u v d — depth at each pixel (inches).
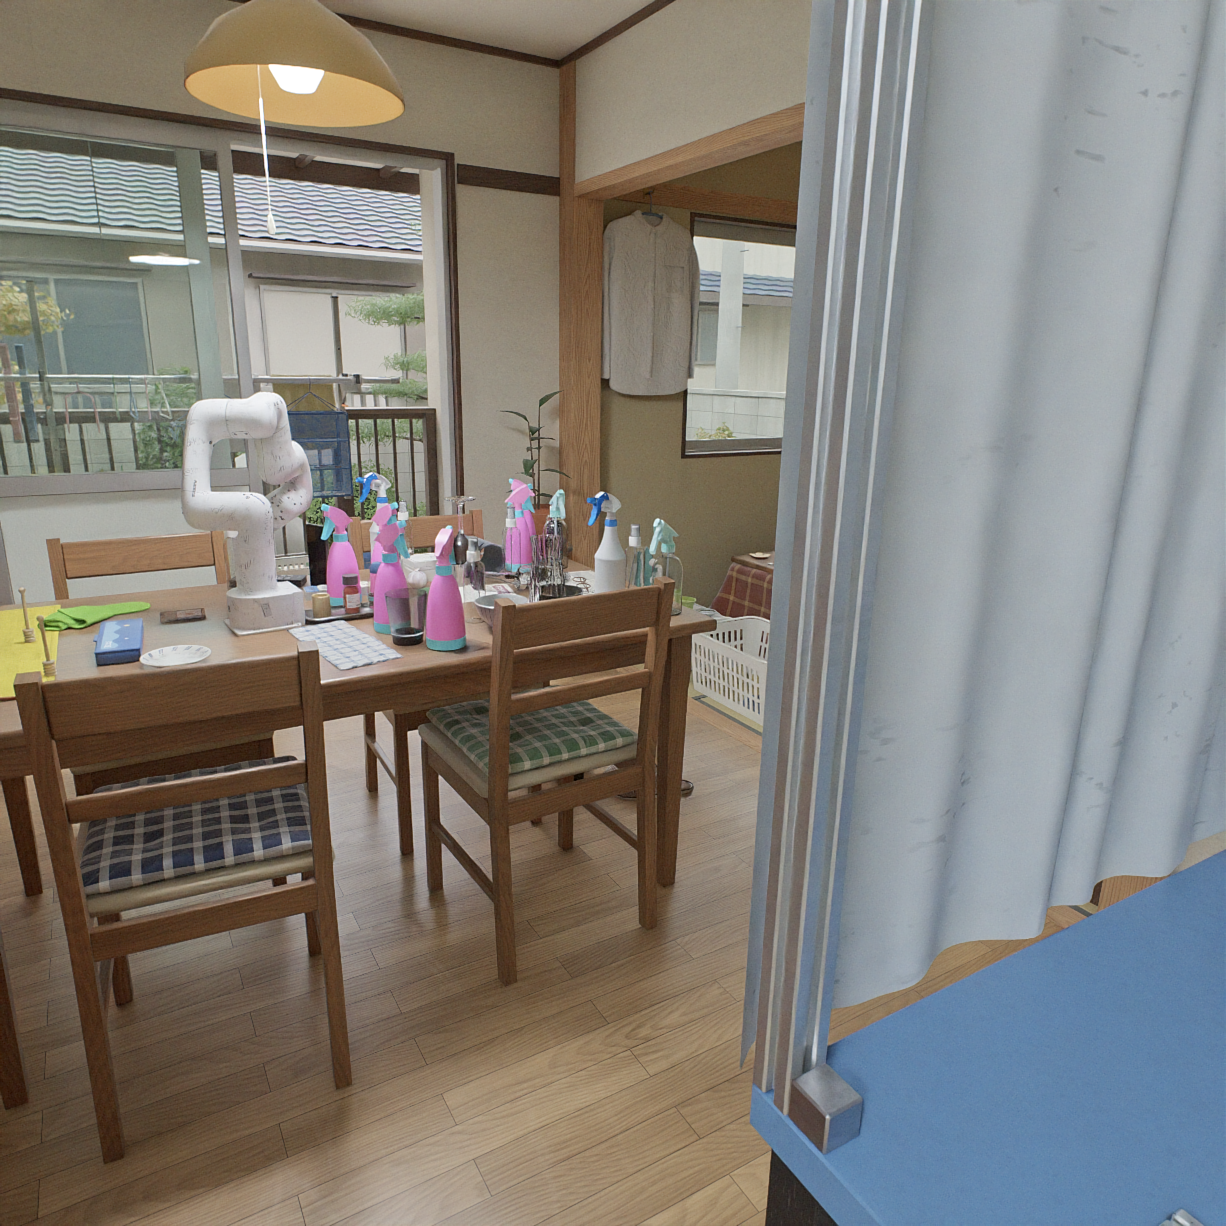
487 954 74.64
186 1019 66.69
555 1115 58.69
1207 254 22.30
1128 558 24.33
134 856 55.08
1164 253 20.84
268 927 77.71
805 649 17.04
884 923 22.49
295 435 180.81
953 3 16.52
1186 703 27.24
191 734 58.75
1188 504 25.29
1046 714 23.62
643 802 75.64
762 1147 56.54
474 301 136.39
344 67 59.55
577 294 139.74
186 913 54.20
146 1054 63.26
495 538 148.21
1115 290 20.68
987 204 17.99
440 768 76.85
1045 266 19.51
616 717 125.77
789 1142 19.26
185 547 86.67
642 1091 60.76
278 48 57.68
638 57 116.78
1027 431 20.82
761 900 20.09
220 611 76.76
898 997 70.33
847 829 17.92
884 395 15.43
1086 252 20.24
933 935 23.88
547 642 64.99
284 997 69.18
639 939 76.93
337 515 77.42
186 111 111.41
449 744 75.59
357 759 111.02
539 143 135.50
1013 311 18.96
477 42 126.40
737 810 99.77
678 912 80.85
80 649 66.08
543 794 69.98
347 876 85.65
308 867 58.10
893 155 14.48
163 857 55.05
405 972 72.26
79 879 50.77
